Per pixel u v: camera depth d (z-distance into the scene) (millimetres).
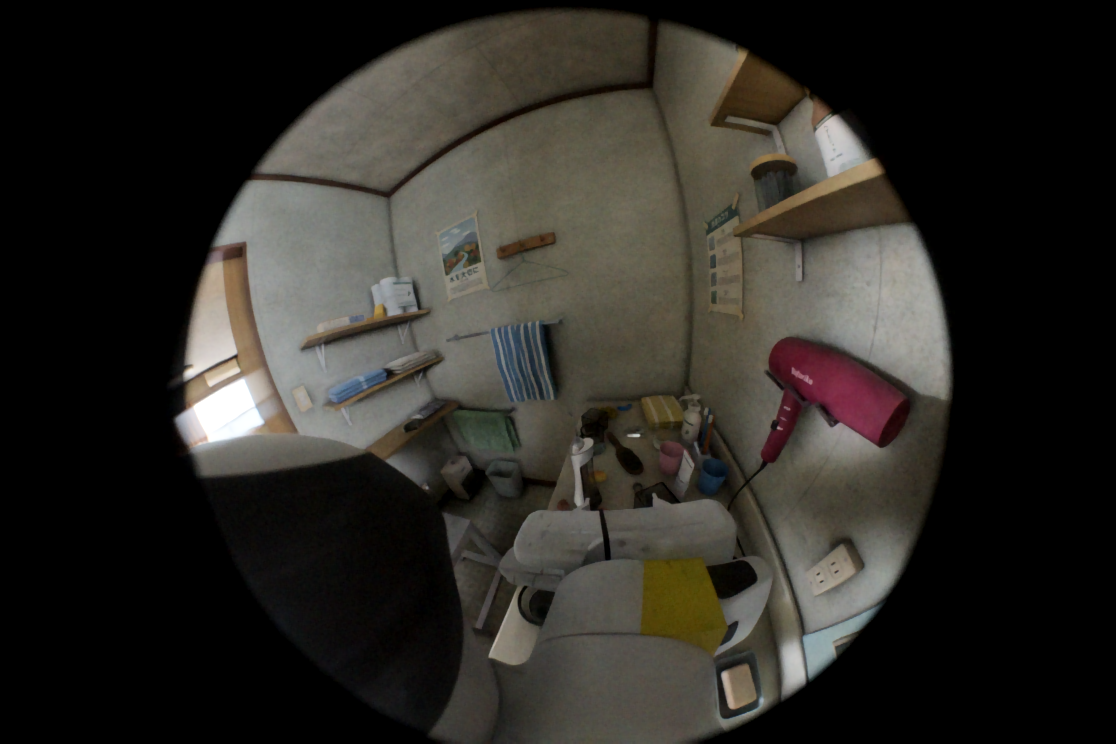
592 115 453
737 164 218
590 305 860
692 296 727
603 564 86
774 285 260
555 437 1234
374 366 920
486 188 701
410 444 1141
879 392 62
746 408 406
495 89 311
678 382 906
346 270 672
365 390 707
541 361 935
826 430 166
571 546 134
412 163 600
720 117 111
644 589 64
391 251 923
